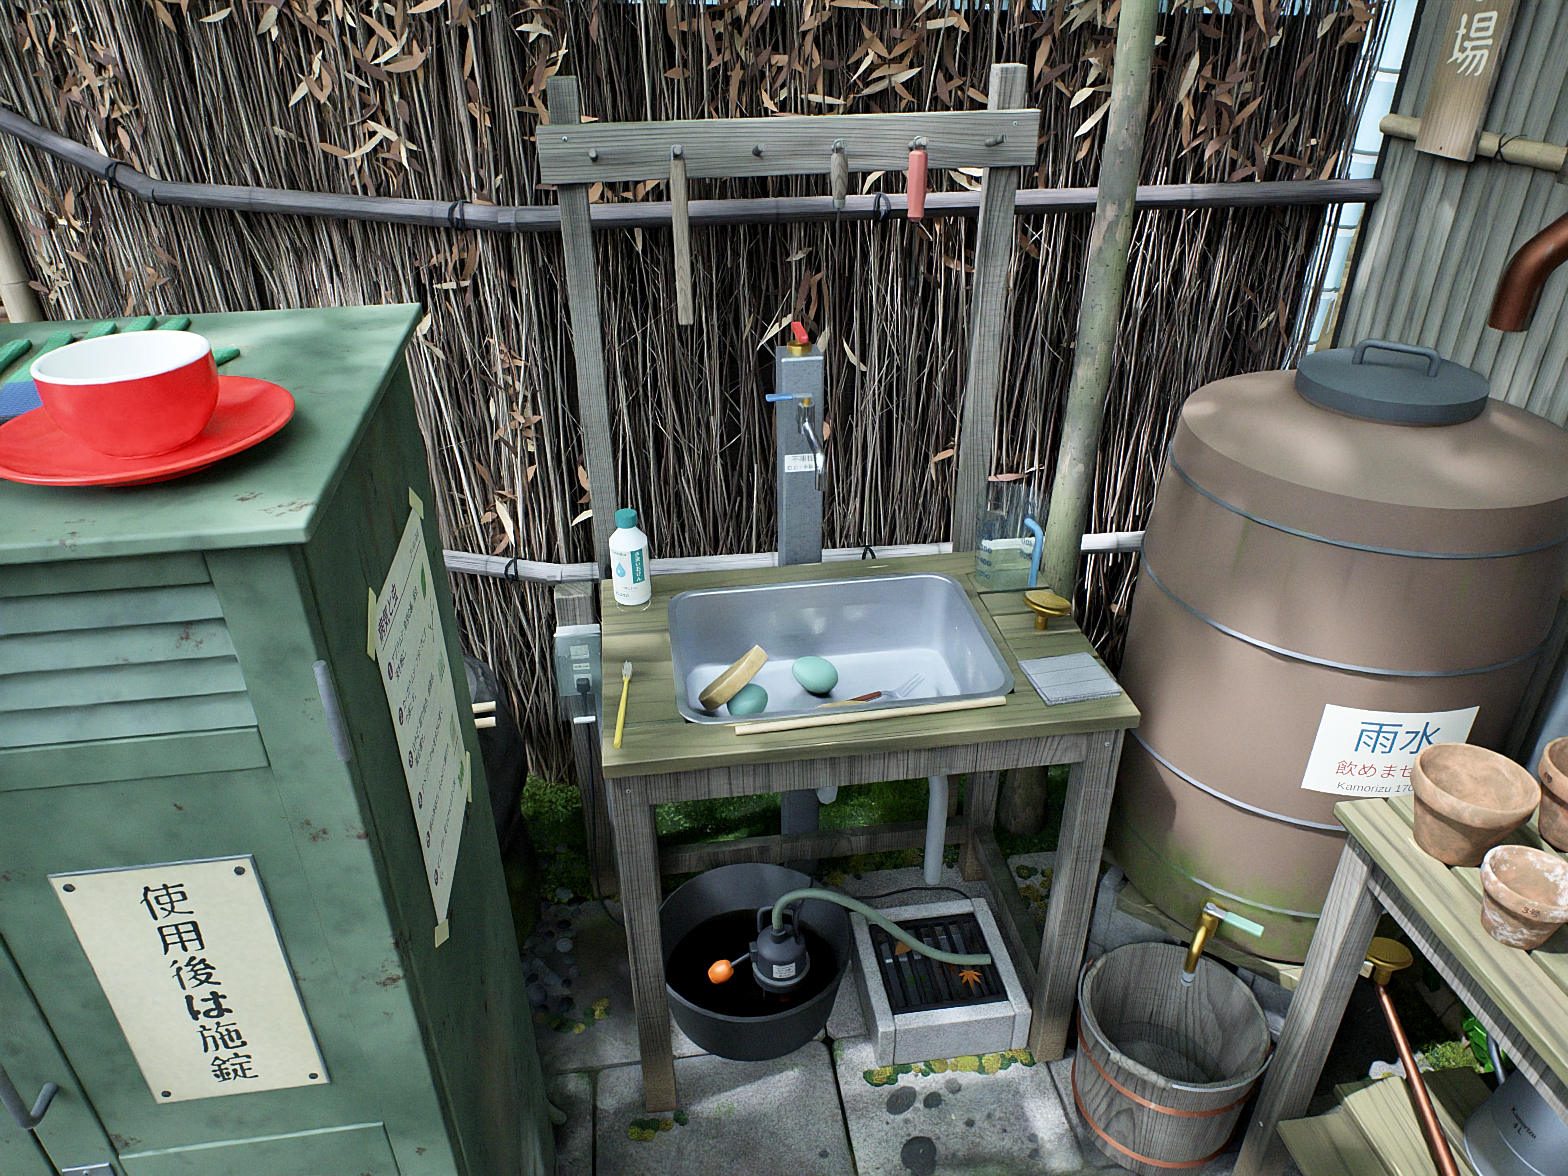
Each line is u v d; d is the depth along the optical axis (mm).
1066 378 2150
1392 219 1926
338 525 685
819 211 1860
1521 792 1199
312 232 2071
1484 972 1090
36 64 2116
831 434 2139
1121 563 2446
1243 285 2068
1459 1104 1556
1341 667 1378
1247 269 2054
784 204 1853
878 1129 1792
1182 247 2051
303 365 775
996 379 1888
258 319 878
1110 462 2250
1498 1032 1112
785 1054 1908
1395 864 1219
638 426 2119
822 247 1990
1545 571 1338
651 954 1631
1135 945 1795
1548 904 1122
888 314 2034
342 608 679
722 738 1466
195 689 633
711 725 1491
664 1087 1792
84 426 583
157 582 593
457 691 1044
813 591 1822
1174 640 1550
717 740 1462
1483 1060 1850
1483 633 1344
